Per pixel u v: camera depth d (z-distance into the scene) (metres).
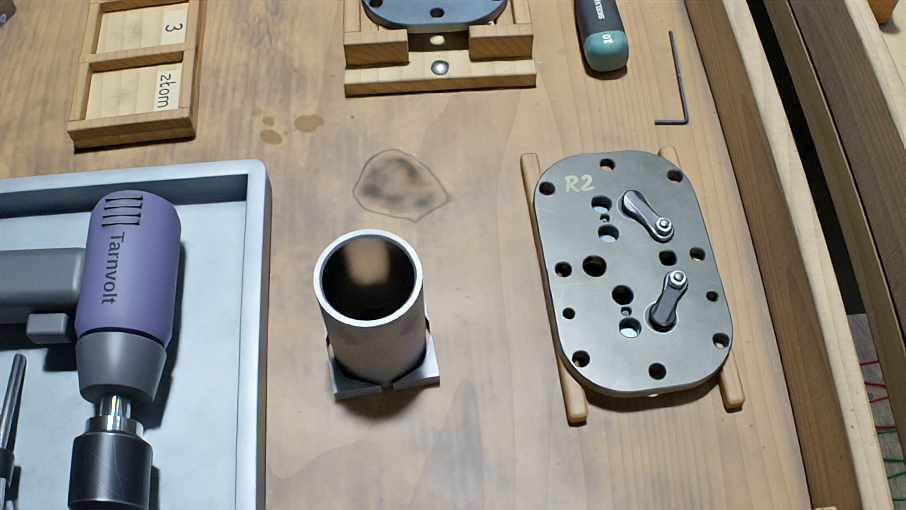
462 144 0.624
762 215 0.562
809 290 0.493
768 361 0.542
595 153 0.593
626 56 0.640
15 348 0.546
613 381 0.515
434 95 0.646
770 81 0.563
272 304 0.566
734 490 0.503
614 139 0.626
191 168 0.581
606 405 0.531
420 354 0.533
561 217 0.569
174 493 0.501
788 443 0.516
